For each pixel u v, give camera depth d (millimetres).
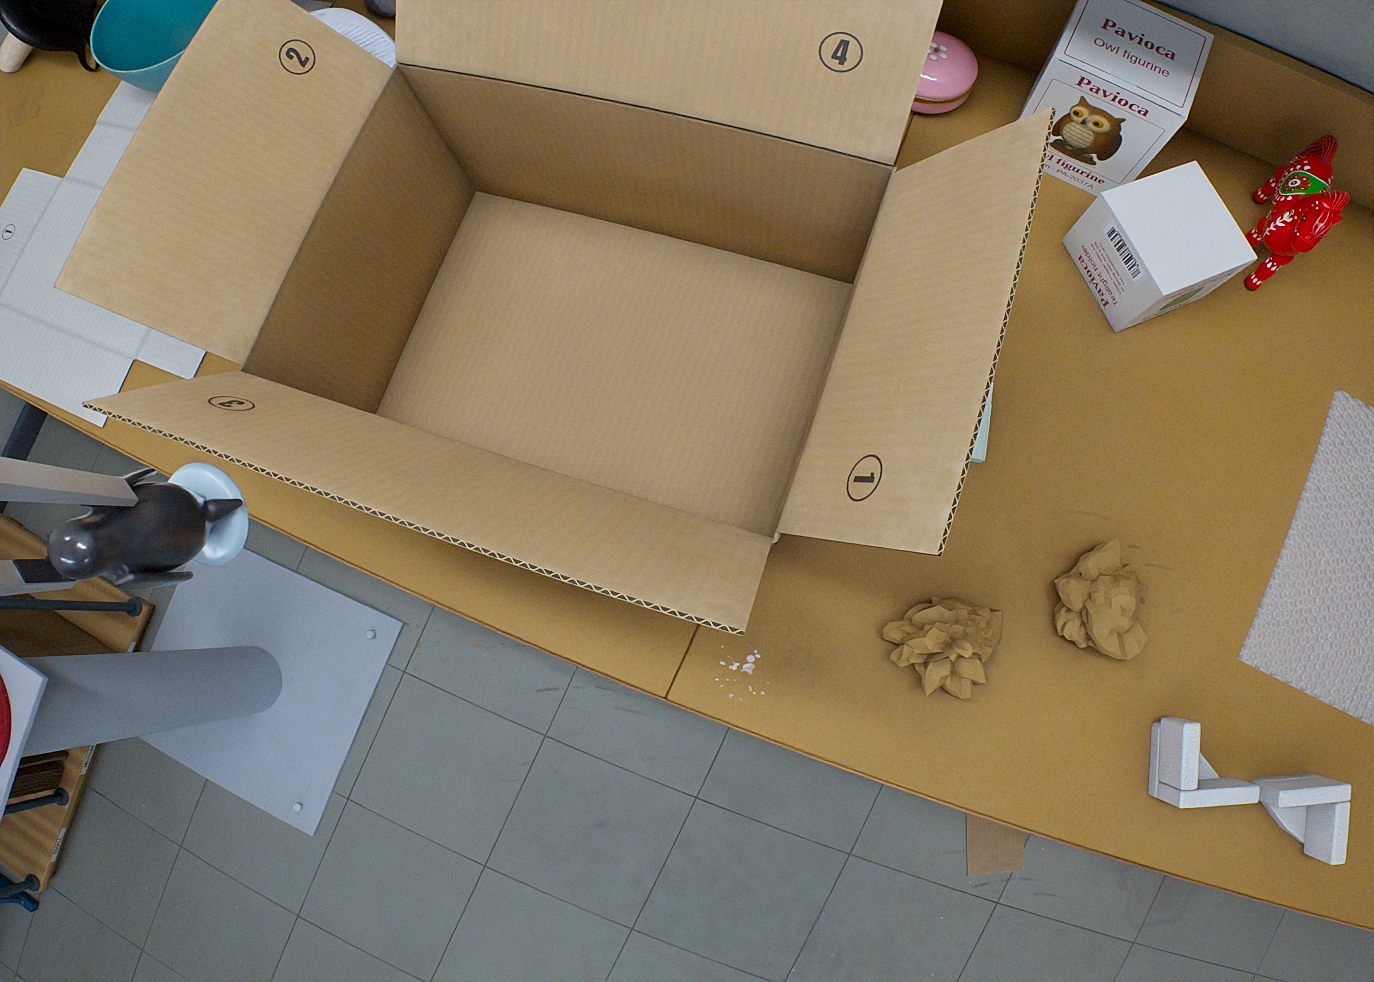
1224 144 751
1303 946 1283
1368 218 720
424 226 730
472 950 1449
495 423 750
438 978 1440
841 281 750
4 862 1488
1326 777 611
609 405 744
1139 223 636
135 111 883
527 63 562
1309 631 643
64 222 858
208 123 505
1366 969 1249
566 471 735
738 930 1419
